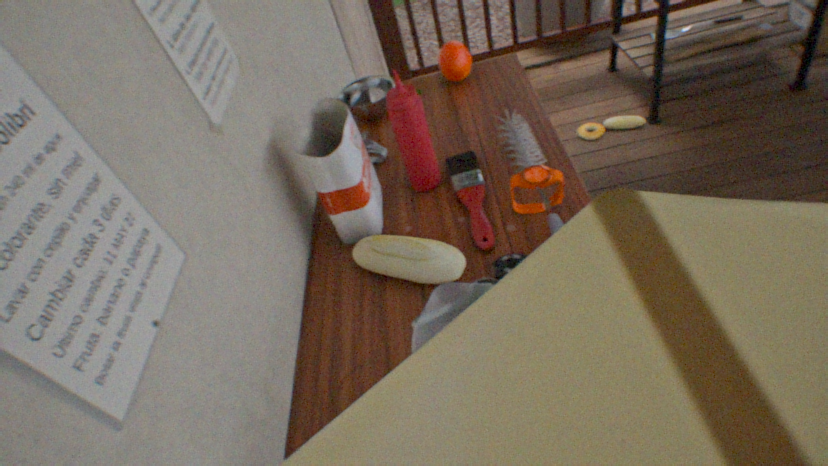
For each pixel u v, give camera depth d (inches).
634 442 2.91
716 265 3.43
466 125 34.91
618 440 2.94
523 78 37.65
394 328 23.88
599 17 114.85
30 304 10.43
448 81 40.07
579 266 3.79
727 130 77.68
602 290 3.60
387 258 25.18
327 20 50.33
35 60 12.17
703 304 3.29
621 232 3.86
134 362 13.06
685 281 3.43
